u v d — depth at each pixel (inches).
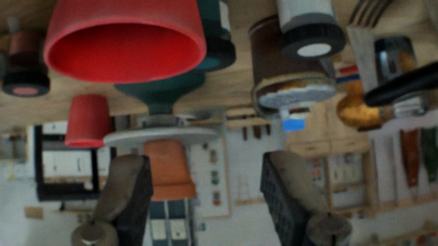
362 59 13.56
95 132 23.07
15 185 171.38
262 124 165.22
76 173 146.70
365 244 153.11
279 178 3.69
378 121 25.48
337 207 157.80
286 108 15.05
